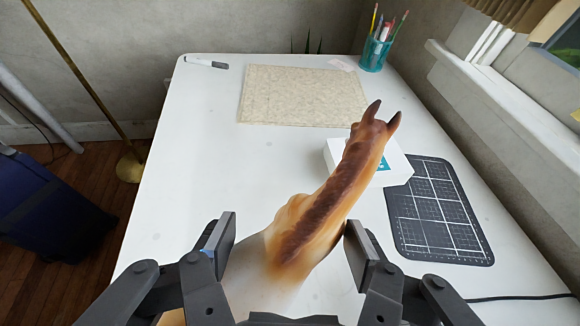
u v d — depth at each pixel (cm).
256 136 50.7
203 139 48.7
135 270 8.4
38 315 84.4
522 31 37.8
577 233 37.2
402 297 9.3
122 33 96.2
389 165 42.6
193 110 54.1
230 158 46.2
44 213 74.2
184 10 93.2
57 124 115.3
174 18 94.9
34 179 68.8
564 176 36.2
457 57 56.1
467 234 40.2
